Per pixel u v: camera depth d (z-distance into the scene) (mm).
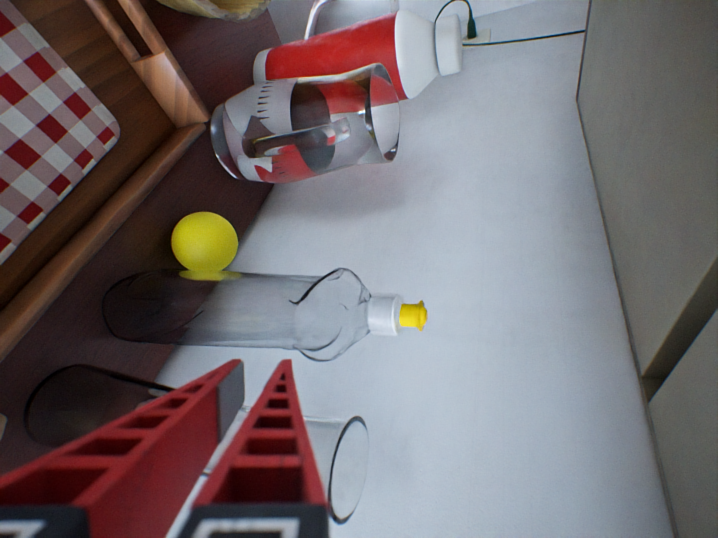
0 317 242
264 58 493
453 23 411
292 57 473
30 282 260
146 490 74
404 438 266
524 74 557
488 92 555
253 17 391
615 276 295
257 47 509
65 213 282
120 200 304
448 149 489
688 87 176
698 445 166
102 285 315
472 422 259
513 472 232
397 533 230
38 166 257
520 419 250
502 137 469
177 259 367
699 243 165
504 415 255
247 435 81
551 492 220
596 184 359
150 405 96
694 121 170
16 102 246
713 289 167
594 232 331
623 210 274
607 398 243
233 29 465
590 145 385
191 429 96
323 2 444
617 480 214
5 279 248
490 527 218
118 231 328
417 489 242
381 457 262
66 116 274
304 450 75
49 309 279
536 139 445
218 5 408
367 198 474
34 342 270
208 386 111
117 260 327
